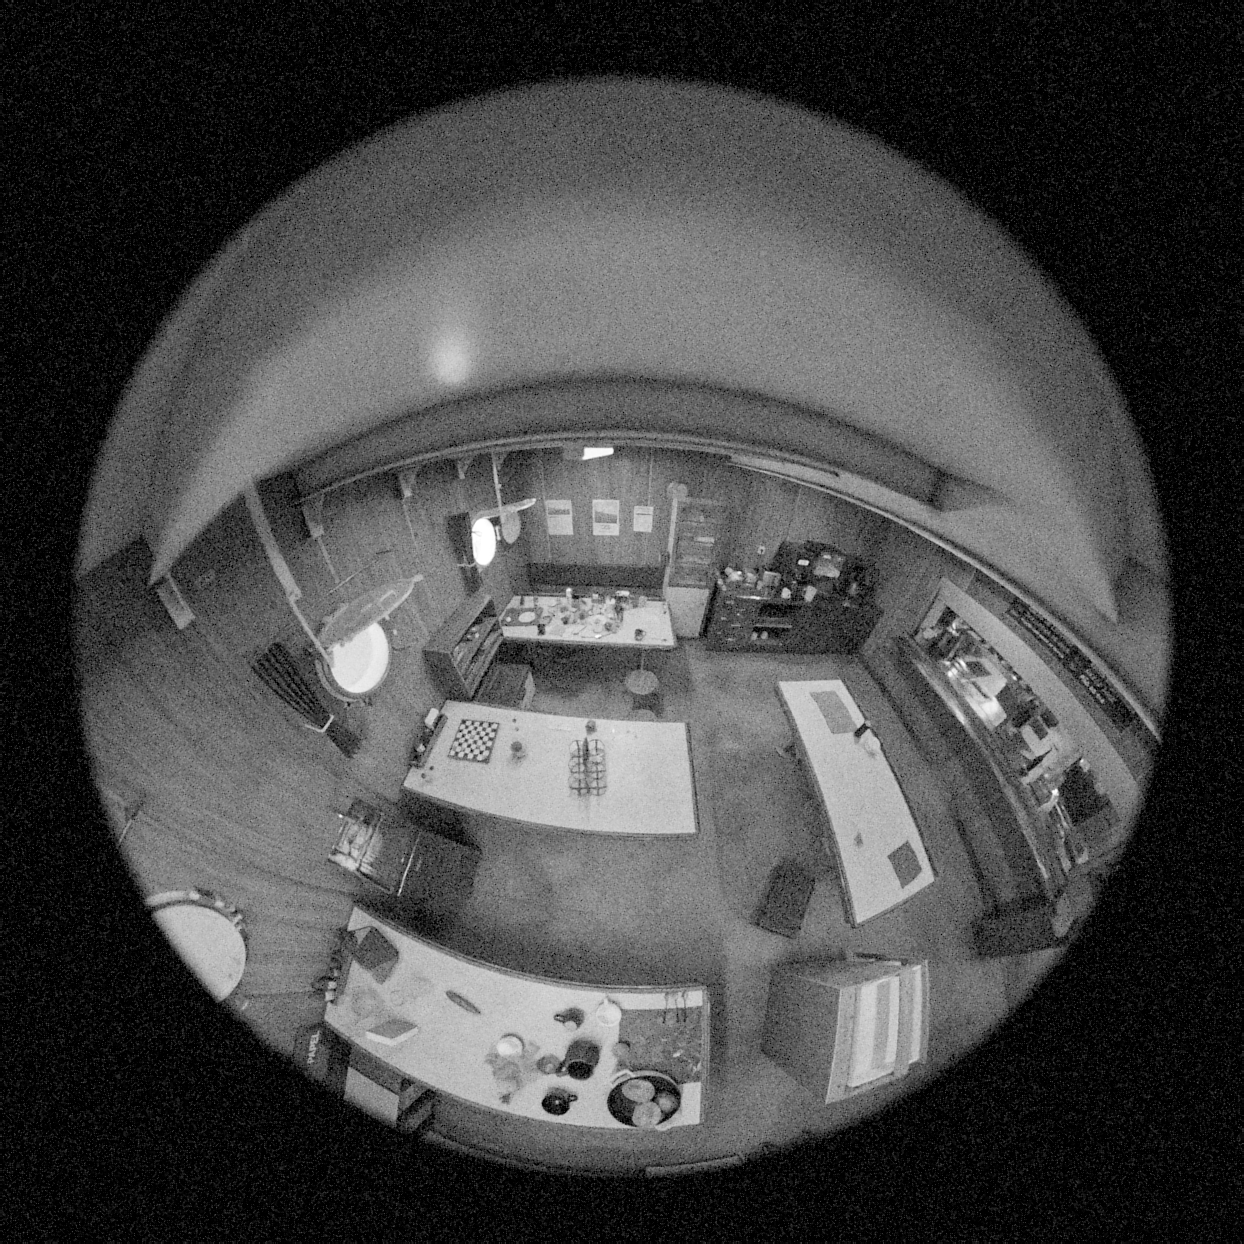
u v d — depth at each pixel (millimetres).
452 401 467
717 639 3153
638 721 1685
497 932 988
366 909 546
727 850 1519
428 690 1537
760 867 1376
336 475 541
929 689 1888
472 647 1811
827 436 472
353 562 909
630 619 2597
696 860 1481
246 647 403
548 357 309
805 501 2563
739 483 2551
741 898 1212
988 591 1189
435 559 1562
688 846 1572
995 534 291
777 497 2588
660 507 2799
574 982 525
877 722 2289
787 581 2971
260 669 414
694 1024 350
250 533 382
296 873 353
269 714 473
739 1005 585
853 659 3193
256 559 424
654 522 2911
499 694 2164
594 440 983
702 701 2709
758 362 51
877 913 549
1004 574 279
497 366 314
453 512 1683
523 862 1430
